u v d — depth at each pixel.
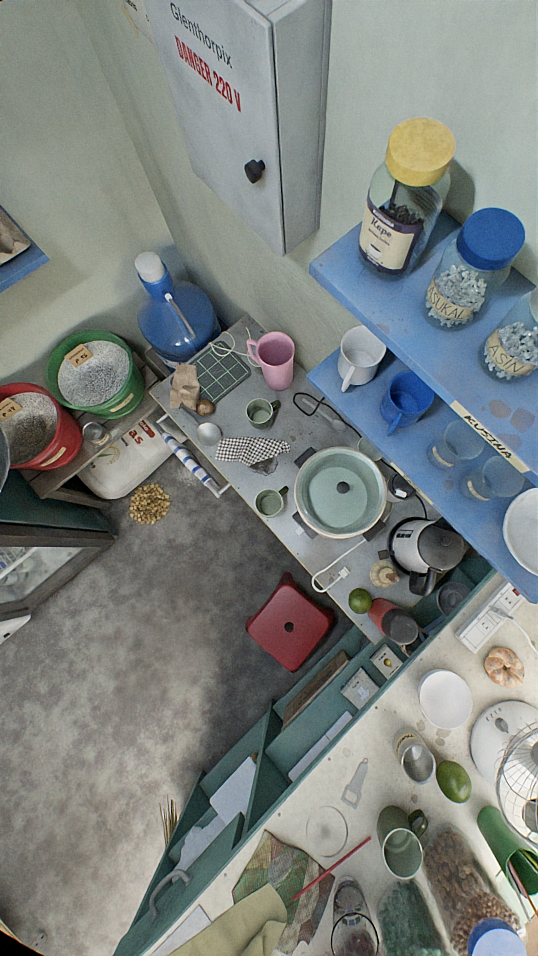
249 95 0.468
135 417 1.510
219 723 1.714
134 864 1.603
